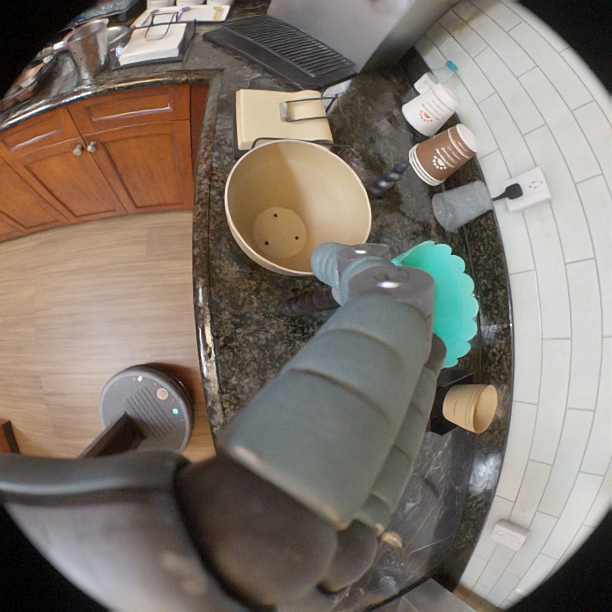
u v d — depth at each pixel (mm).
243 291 365
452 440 492
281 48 423
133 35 261
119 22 263
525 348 428
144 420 837
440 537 476
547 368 367
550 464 303
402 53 530
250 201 348
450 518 491
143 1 270
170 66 337
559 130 247
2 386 637
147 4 271
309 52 416
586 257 271
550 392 351
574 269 302
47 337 841
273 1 353
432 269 423
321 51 467
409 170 516
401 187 498
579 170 239
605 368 225
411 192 507
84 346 933
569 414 292
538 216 368
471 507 480
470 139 330
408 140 535
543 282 380
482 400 390
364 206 319
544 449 331
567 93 180
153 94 395
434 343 55
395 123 528
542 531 235
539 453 341
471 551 410
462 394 374
